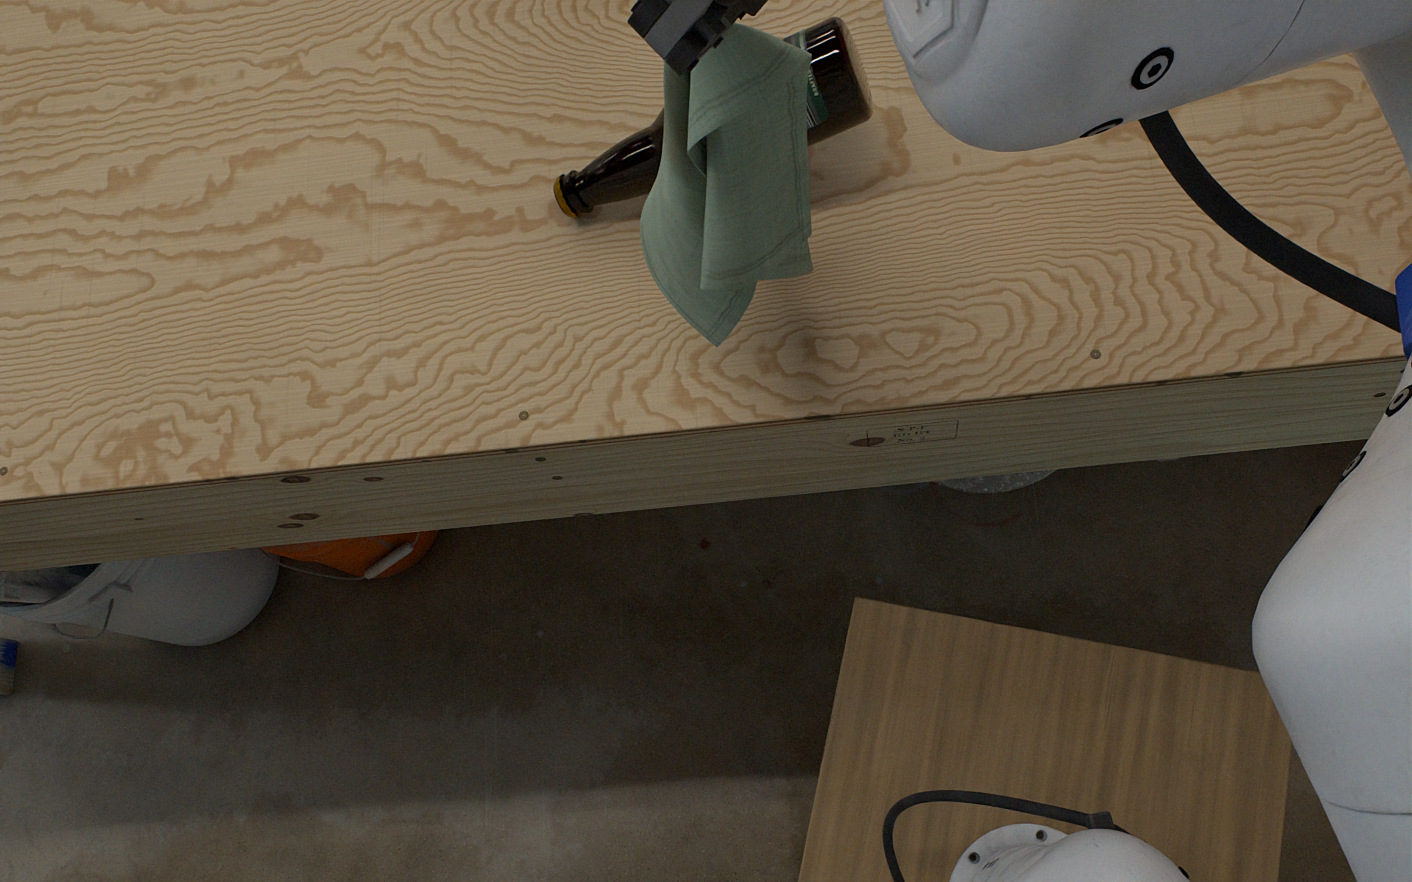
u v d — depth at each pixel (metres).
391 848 1.597
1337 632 0.181
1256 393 0.740
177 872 1.623
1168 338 0.702
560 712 1.619
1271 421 0.907
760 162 0.509
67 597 1.349
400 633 1.677
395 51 0.824
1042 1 0.177
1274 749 0.822
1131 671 0.848
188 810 1.645
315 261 0.786
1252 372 0.694
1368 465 0.222
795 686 1.590
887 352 0.721
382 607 1.690
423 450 0.740
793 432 0.752
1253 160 0.726
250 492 0.795
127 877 1.629
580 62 0.803
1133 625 1.559
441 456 0.741
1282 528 1.570
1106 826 0.583
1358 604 0.178
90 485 0.762
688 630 1.628
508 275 0.766
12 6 0.877
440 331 0.761
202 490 0.785
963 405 0.715
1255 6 0.188
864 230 0.745
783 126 0.512
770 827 1.545
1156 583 1.570
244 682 1.685
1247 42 0.196
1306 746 0.199
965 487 1.545
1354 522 0.198
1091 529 1.600
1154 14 0.180
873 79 0.773
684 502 1.012
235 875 1.612
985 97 0.195
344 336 0.769
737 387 0.726
